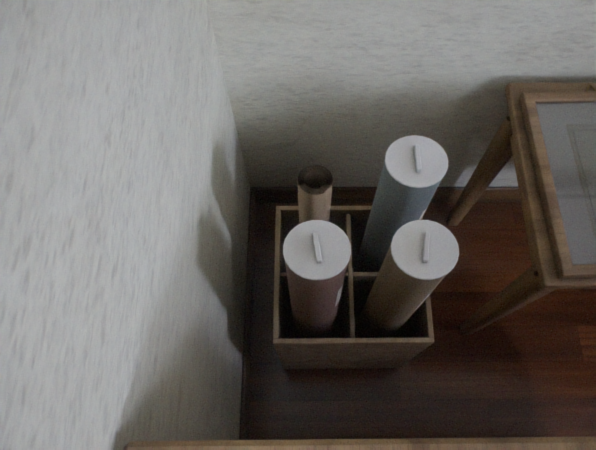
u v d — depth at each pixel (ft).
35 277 0.927
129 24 1.423
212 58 2.665
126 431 1.387
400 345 3.032
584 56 2.908
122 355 1.360
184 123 2.056
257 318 4.230
